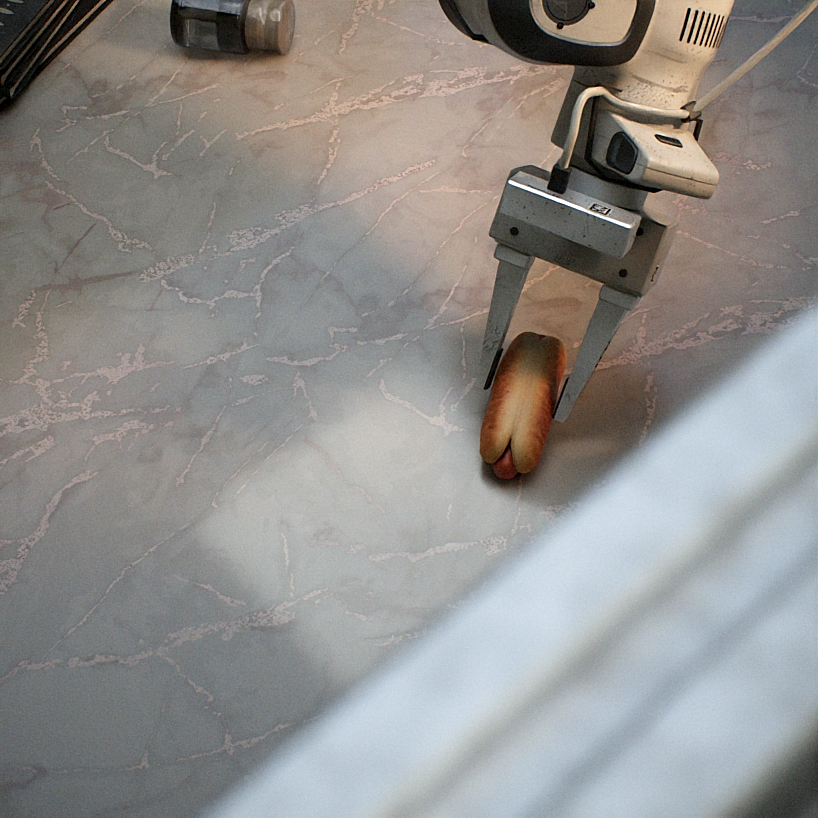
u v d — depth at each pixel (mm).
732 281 1220
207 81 1403
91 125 1381
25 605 1099
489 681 133
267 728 1029
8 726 1045
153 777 1015
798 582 136
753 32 1384
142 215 1312
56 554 1121
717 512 141
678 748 128
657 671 139
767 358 151
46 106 1400
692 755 128
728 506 142
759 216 1257
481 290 1235
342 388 1189
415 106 1363
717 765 127
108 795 1010
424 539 1105
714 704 130
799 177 1279
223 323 1236
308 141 1348
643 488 143
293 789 129
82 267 1282
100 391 1205
